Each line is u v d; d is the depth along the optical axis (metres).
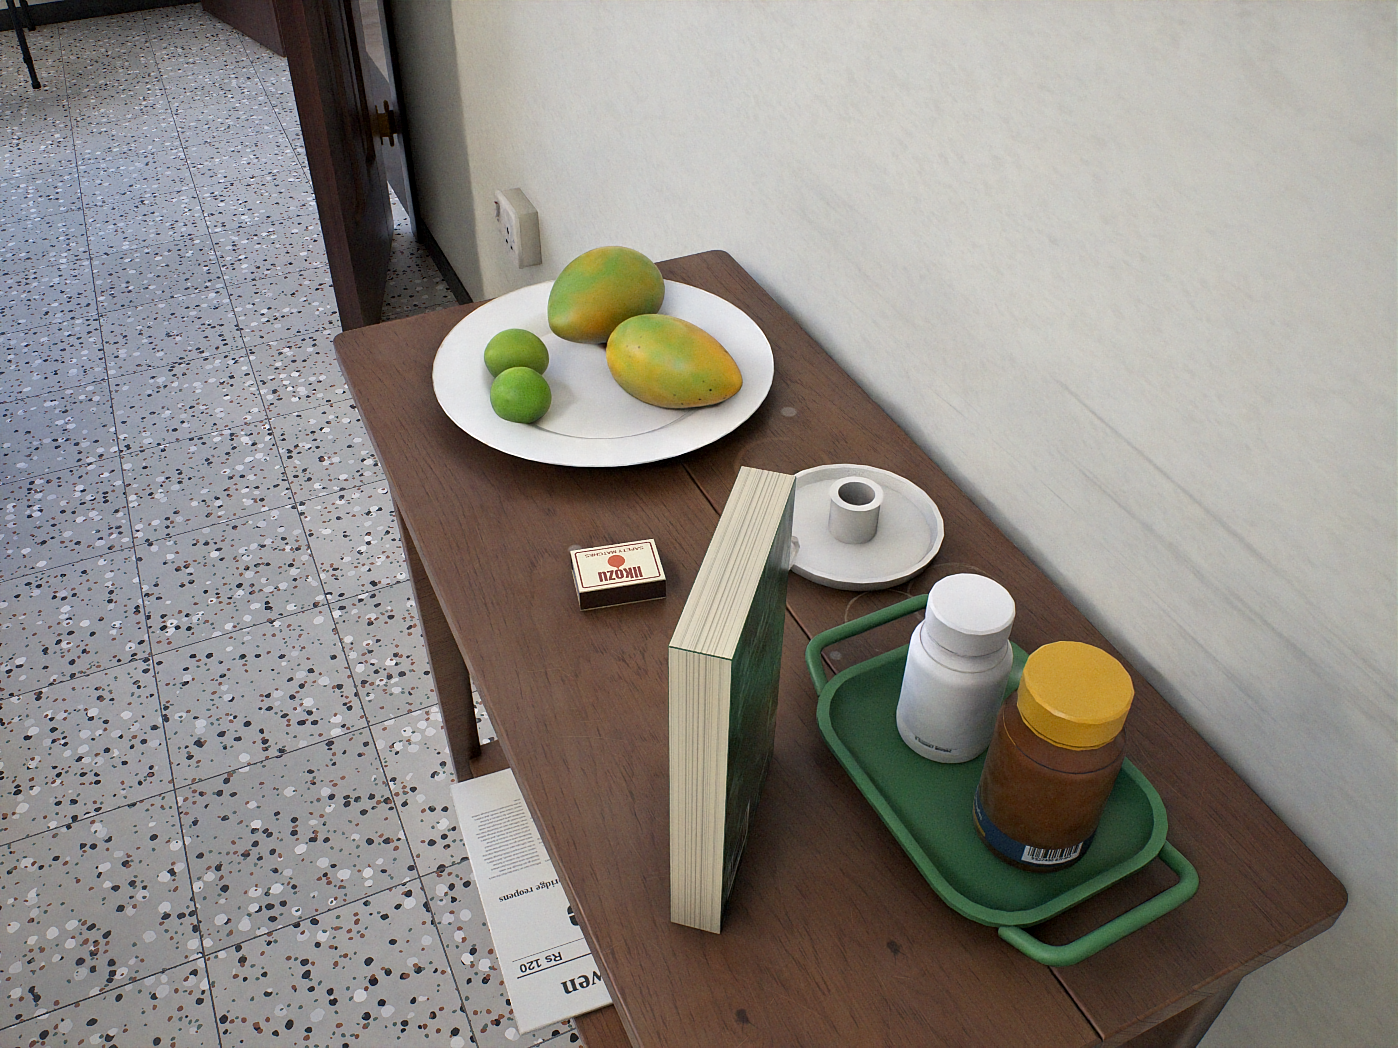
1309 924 0.586
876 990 0.558
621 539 0.794
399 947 1.339
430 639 1.157
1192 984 0.561
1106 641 0.730
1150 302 0.649
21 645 1.674
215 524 1.876
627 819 0.628
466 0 1.745
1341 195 0.521
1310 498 0.584
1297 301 0.559
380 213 2.416
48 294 2.399
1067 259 0.701
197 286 2.427
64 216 2.656
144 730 1.564
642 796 0.640
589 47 1.331
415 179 2.476
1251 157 0.560
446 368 0.907
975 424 0.838
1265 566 0.624
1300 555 0.600
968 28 0.725
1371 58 0.489
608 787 0.644
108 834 1.442
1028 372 0.766
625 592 0.742
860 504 0.800
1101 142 0.649
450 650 1.179
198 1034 1.256
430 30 2.002
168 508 1.903
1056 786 0.551
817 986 0.559
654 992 0.556
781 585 0.553
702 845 0.533
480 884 1.172
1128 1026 0.546
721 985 0.559
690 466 0.854
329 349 2.256
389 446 0.866
